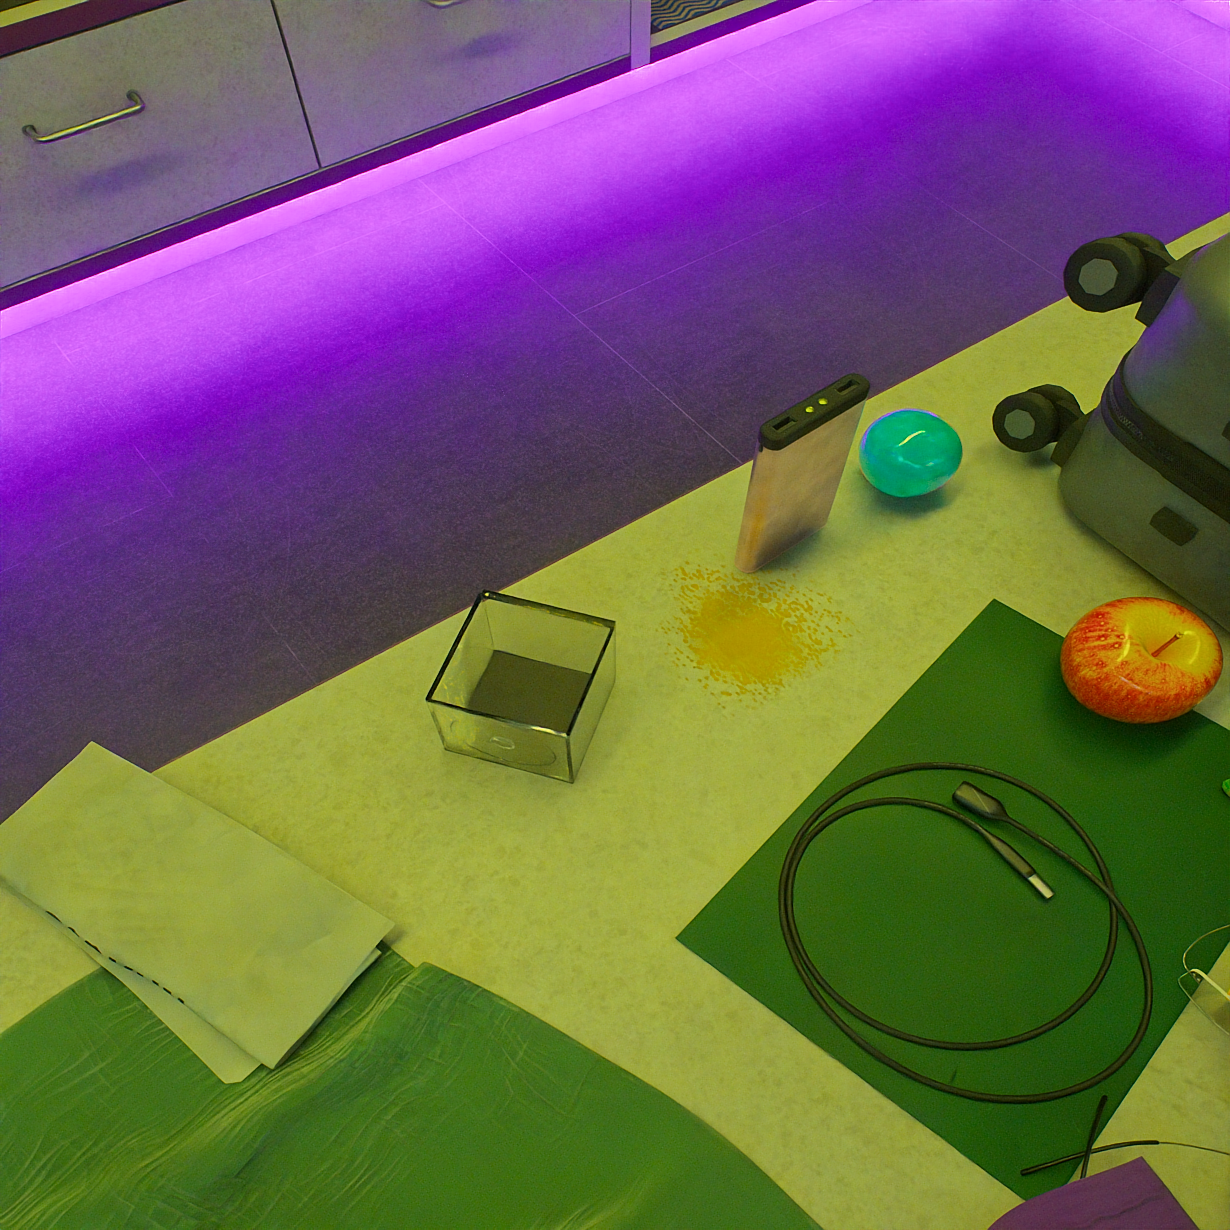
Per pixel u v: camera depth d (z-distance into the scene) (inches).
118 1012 22.19
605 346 62.15
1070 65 76.52
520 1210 20.27
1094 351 32.00
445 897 23.46
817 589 27.62
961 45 77.85
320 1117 20.94
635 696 26.02
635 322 63.17
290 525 55.52
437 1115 21.16
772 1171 20.66
